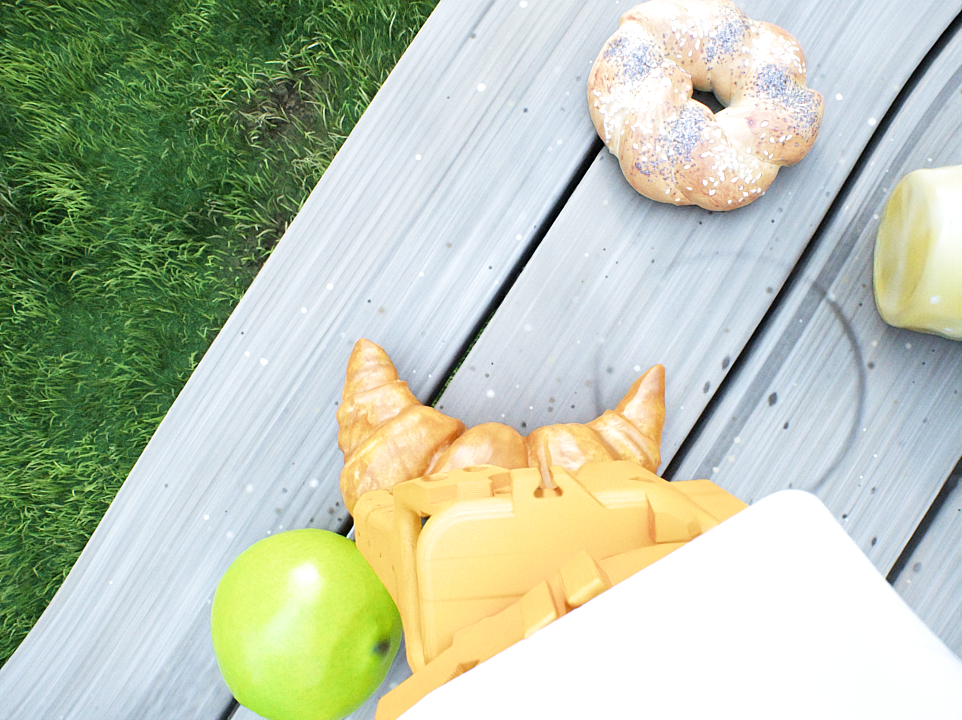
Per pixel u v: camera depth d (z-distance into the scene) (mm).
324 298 268
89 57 1156
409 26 1134
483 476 121
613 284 257
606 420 227
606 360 255
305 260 270
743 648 55
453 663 94
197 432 269
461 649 96
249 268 1127
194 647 262
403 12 1105
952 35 257
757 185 237
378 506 163
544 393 256
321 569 204
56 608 269
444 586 104
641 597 69
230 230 1135
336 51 1143
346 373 243
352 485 215
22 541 1128
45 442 1117
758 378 250
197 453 268
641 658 62
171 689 261
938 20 253
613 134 247
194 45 1171
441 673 94
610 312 256
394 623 214
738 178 233
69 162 1162
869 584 53
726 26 231
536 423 255
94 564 268
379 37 1138
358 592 204
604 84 245
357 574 208
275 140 1140
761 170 234
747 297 252
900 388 244
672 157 234
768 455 247
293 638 191
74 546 1096
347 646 197
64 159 1178
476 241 264
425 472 214
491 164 266
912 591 238
